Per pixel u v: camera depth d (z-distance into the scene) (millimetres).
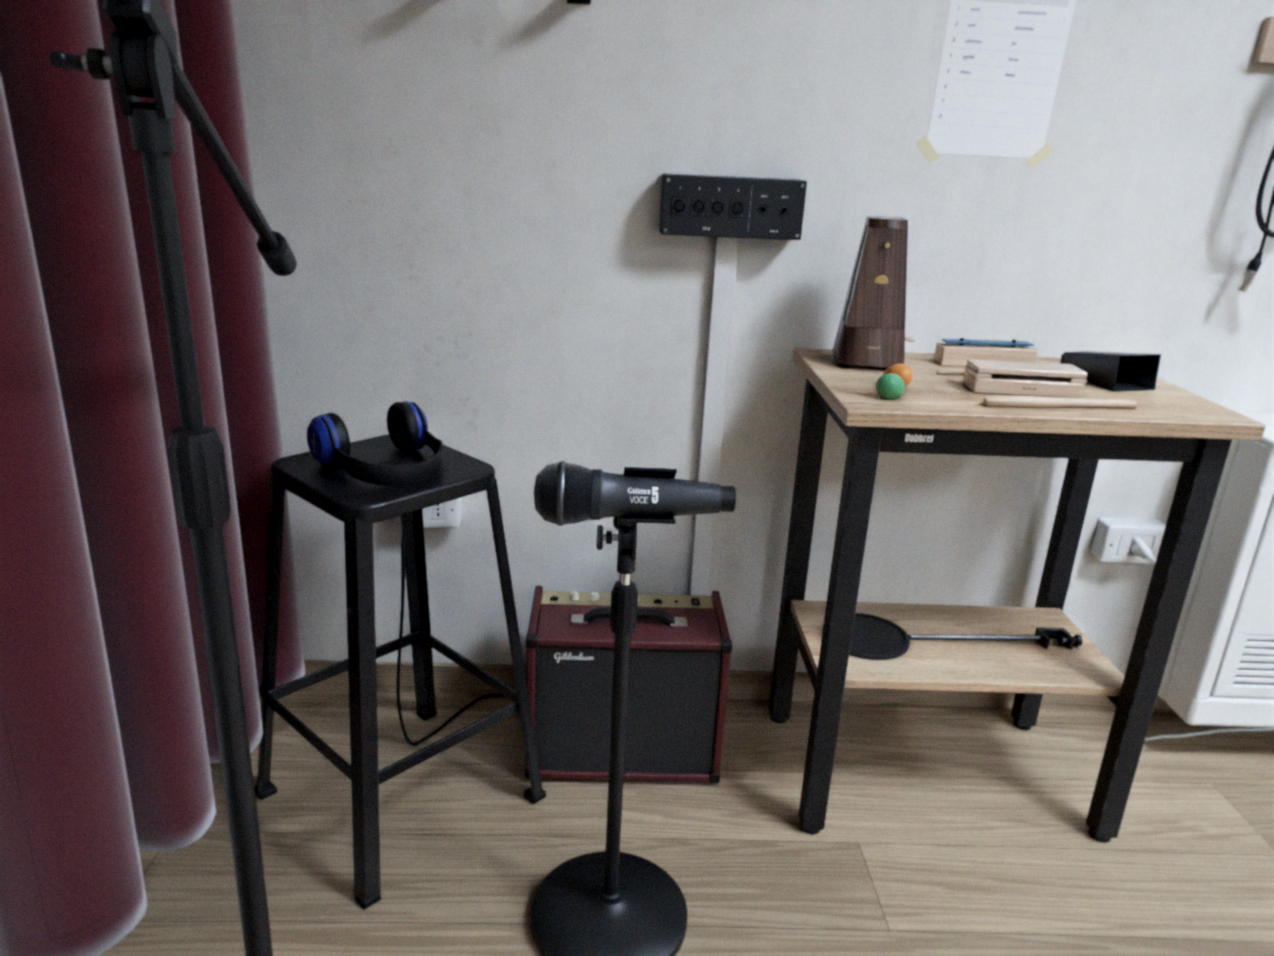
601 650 1647
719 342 1733
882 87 1602
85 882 1116
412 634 1816
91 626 1056
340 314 1720
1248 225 1701
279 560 1542
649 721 1703
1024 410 1380
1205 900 1555
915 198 1669
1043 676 1621
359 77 1578
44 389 952
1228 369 1798
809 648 1673
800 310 1737
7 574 960
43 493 968
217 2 1303
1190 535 1451
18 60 954
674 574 1929
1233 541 1729
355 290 1705
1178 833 1703
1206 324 1765
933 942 1442
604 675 1666
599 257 1693
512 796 1707
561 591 1831
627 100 1600
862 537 1440
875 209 1674
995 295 1735
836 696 1544
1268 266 1729
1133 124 1634
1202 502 1432
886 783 1791
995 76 1600
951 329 1757
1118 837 1684
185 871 1510
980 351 1634
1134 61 1598
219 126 1343
